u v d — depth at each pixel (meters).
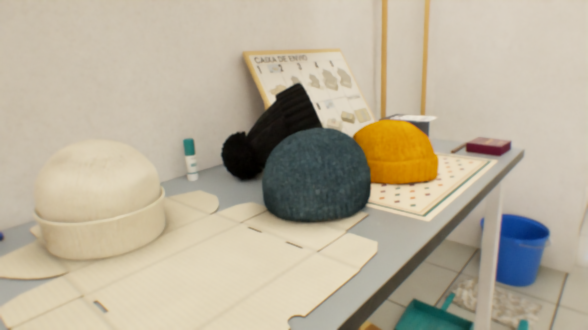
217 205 0.705
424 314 1.558
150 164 0.595
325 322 0.387
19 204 0.667
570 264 1.783
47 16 0.661
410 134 0.777
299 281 0.454
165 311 0.412
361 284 0.447
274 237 0.569
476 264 1.905
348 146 0.631
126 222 0.530
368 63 1.483
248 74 1.026
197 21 0.886
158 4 0.810
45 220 0.521
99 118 0.750
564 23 1.597
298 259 0.504
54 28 0.672
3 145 0.639
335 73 1.210
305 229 0.590
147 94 0.818
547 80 1.681
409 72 1.767
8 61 0.629
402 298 1.671
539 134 1.748
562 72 1.639
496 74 1.811
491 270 1.067
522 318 1.499
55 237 0.526
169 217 0.661
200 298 0.431
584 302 1.588
